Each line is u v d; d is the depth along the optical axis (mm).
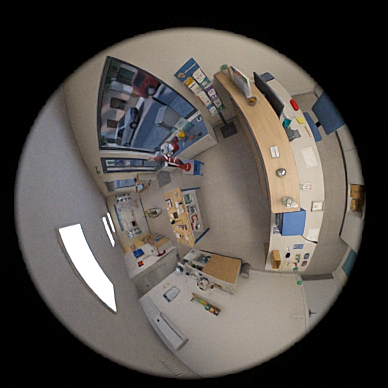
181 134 1382
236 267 1578
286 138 317
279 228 572
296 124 293
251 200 1461
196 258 2568
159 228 4813
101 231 1611
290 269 564
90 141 751
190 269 1956
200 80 395
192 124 1182
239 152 1372
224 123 1217
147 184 4198
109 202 4525
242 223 1681
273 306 537
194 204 2221
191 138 1343
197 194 2333
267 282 1090
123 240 4902
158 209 4023
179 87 547
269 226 1283
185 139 1454
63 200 378
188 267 2054
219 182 1840
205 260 2291
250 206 1498
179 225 1822
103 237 1597
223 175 1734
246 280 1420
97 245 1027
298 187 355
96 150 1018
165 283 1925
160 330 555
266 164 493
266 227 1329
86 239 713
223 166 1677
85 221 859
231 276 1390
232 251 1980
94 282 396
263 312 542
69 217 449
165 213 3817
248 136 963
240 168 1456
